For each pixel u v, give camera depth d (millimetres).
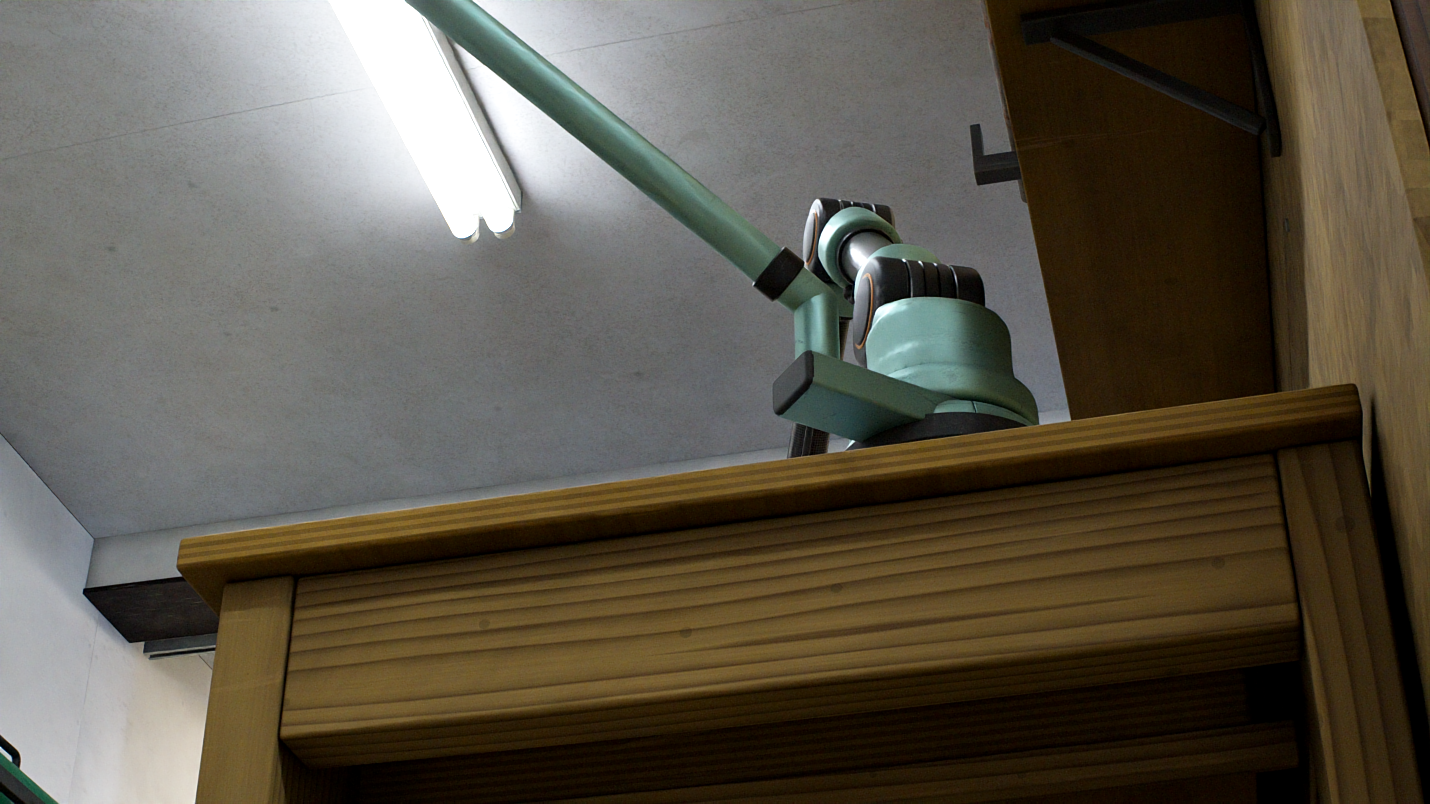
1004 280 3824
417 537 1031
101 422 4201
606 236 3731
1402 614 930
